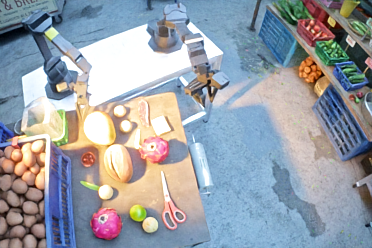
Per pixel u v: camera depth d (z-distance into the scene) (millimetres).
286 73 2237
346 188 1621
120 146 814
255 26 2643
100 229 643
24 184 564
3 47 2396
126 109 977
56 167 768
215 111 1947
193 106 1964
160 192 802
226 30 2555
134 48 1258
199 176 912
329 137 1847
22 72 2143
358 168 1715
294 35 1944
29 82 1116
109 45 1270
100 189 760
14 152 614
